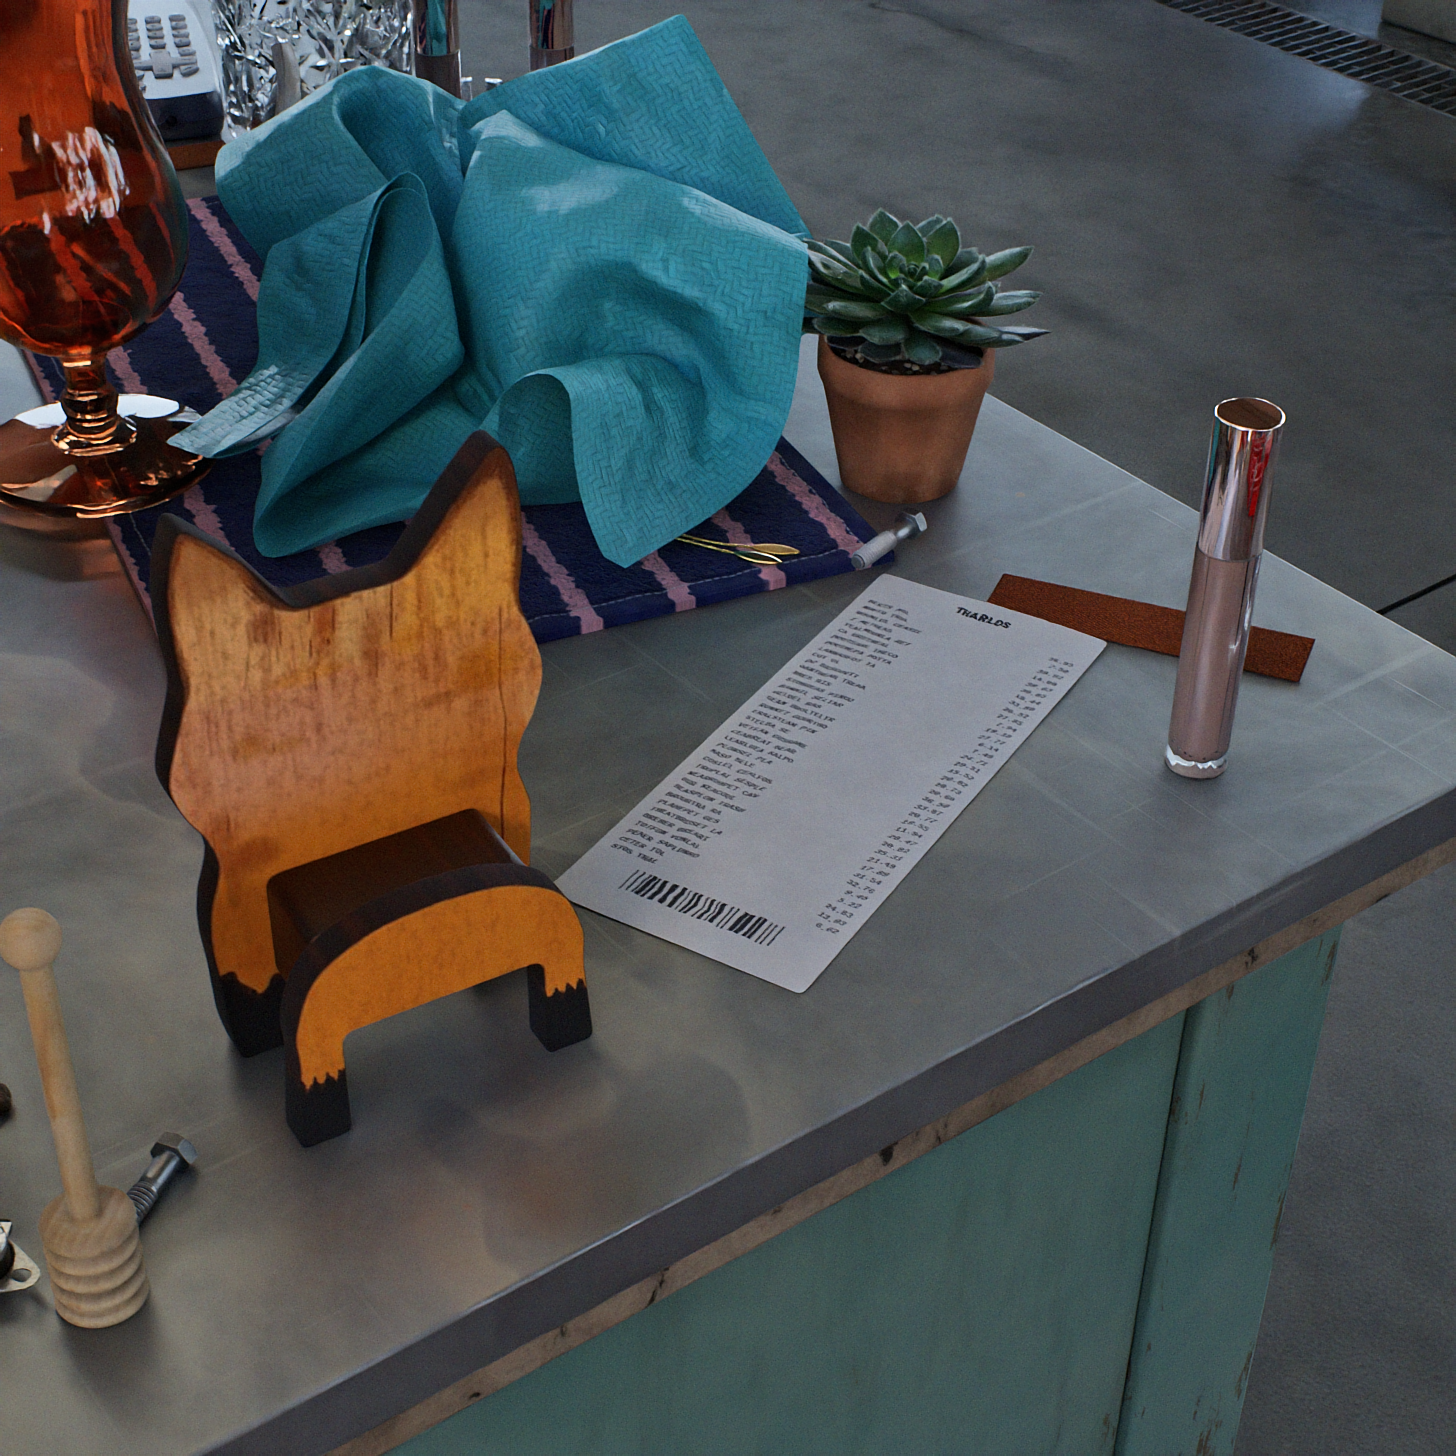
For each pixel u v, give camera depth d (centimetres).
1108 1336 83.9
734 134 85.7
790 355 78.2
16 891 65.3
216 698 54.0
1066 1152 75.9
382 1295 54.0
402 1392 53.6
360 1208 56.1
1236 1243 85.3
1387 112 332.1
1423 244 297.0
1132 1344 85.7
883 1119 60.0
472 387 82.9
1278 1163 84.3
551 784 69.4
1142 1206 80.8
